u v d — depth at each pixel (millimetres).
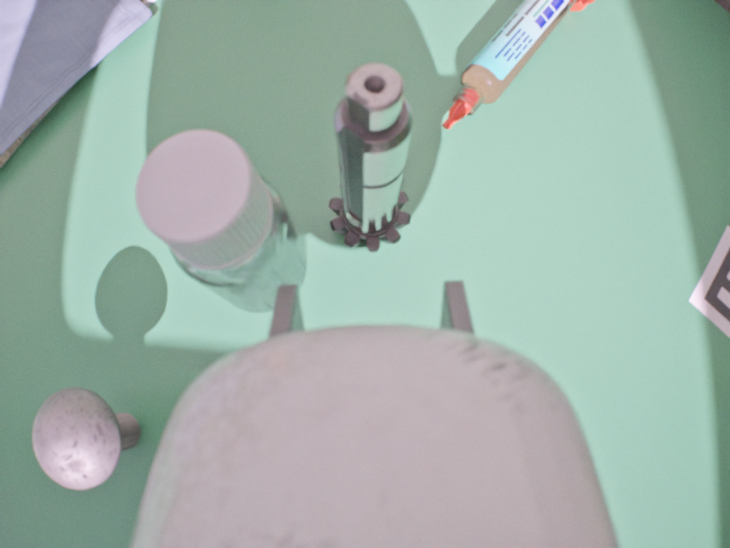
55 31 200
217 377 74
